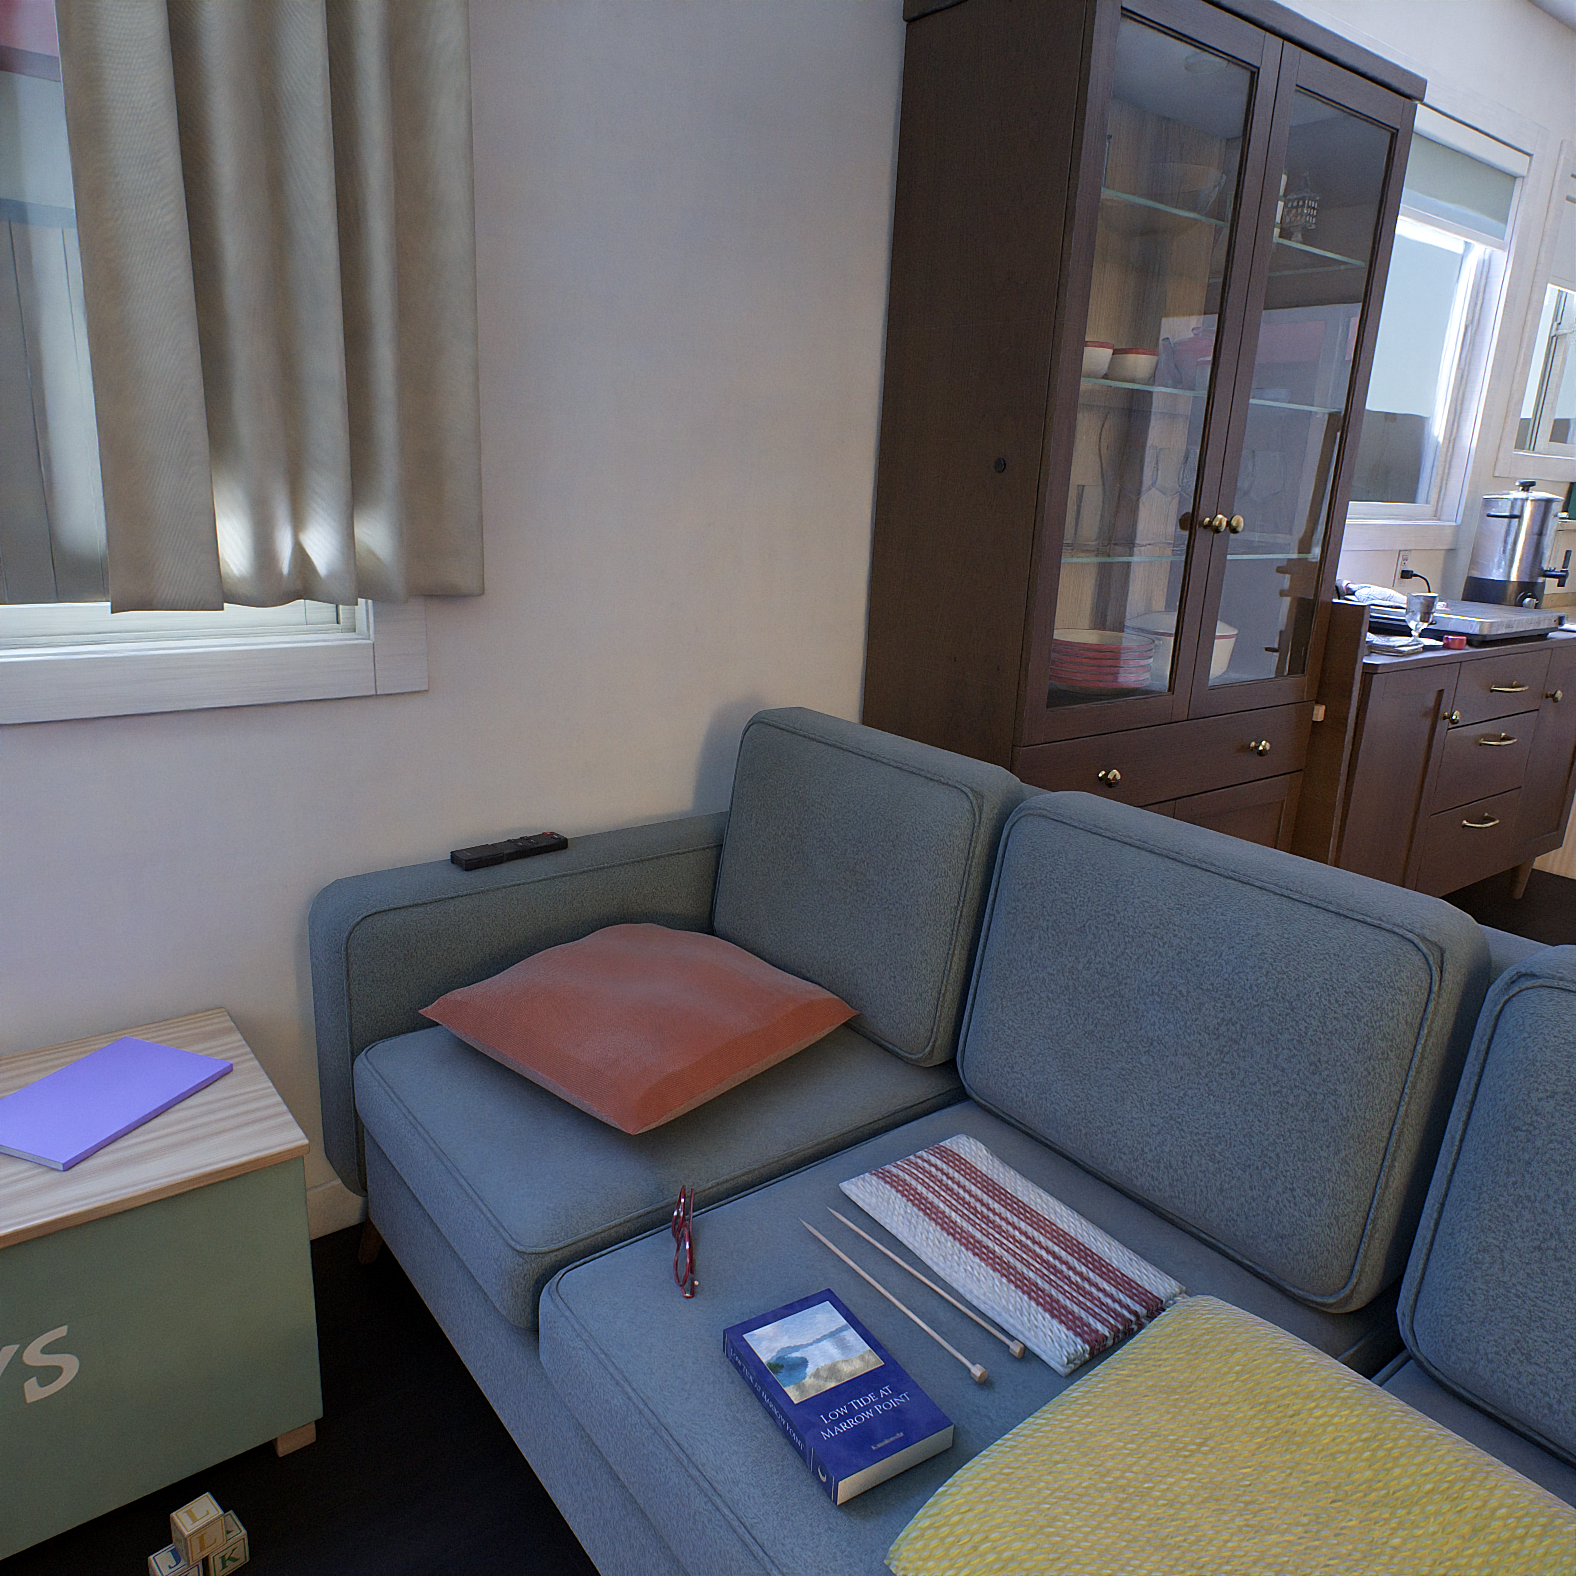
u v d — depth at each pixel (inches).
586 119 63.63
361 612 63.18
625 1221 46.54
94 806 56.92
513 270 63.16
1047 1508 31.03
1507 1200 36.38
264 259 52.92
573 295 65.56
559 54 61.92
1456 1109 38.30
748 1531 33.31
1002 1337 39.74
